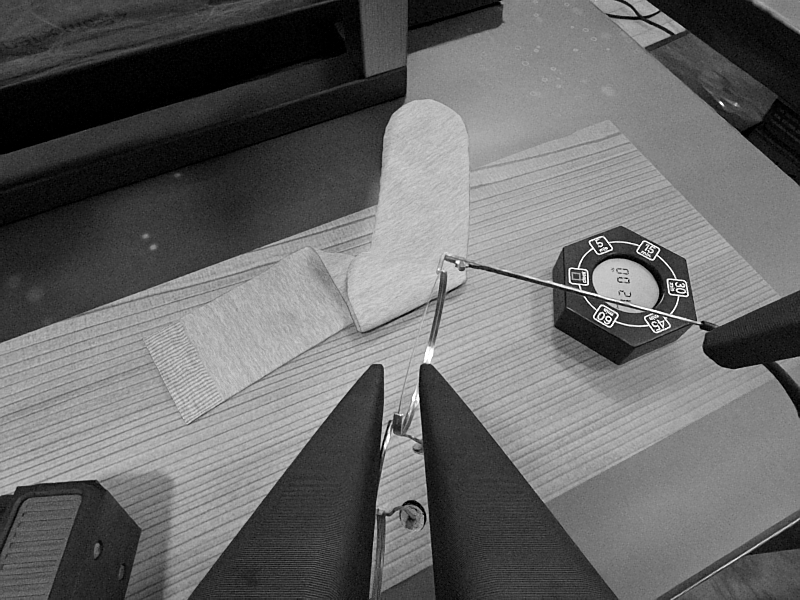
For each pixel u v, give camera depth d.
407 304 0.346
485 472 0.085
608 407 0.323
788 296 0.098
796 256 0.381
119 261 0.377
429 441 0.106
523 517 0.071
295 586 0.057
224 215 0.398
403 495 0.297
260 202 0.404
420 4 0.493
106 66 0.414
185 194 0.408
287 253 0.380
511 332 0.349
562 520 0.292
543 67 0.485
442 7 0.506
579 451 0.310
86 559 0.227
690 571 0.279
